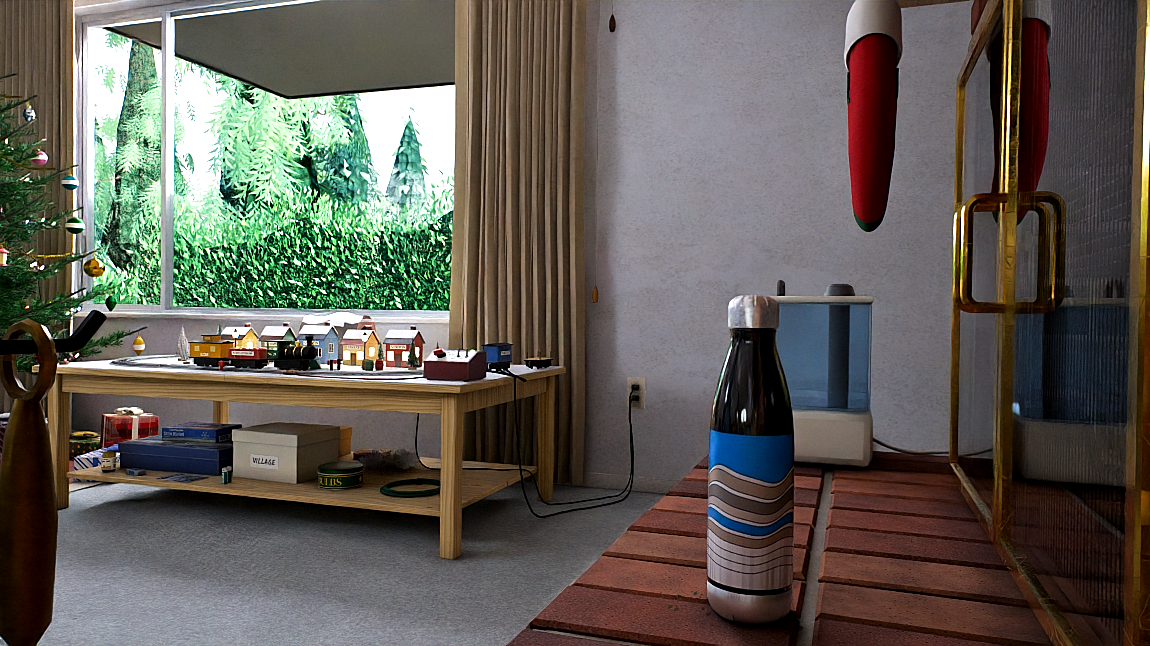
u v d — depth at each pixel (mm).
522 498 2749
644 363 2874
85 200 3871
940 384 2556
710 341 2795
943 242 2550
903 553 841
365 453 2792
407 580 1904
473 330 2960
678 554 827
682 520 961
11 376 395
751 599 627
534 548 2172
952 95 2539
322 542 2204
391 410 2132
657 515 982
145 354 3637
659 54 2848
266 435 2446
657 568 784
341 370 2443
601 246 2924
